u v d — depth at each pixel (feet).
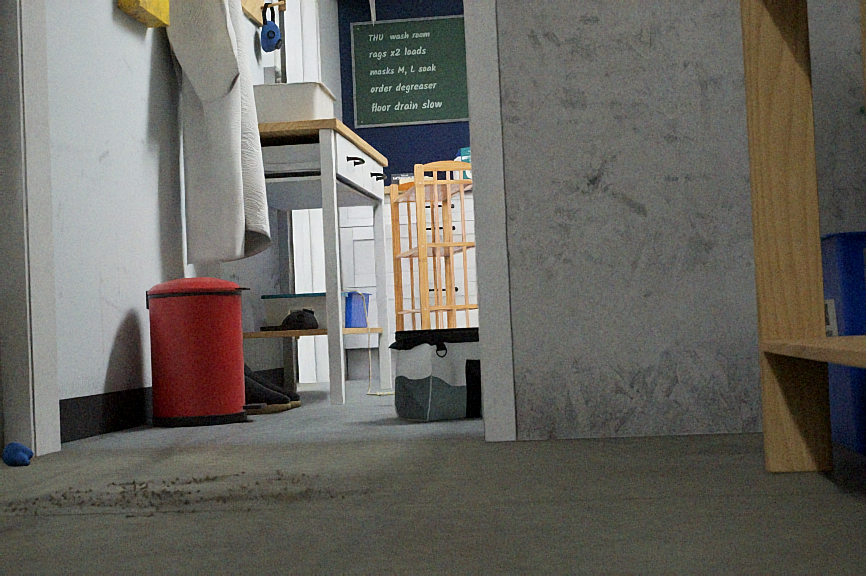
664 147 8.166
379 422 10.435
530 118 8.275
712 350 8.093
